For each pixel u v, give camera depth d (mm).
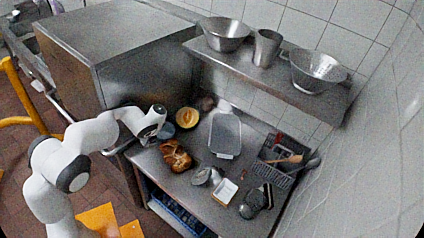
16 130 2127
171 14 1198
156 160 1138
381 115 513
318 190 703
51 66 1072
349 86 907
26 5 2363
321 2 816
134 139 1101
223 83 1383
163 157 1158
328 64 873
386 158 373
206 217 953
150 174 1074
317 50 929
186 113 1322
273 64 972
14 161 1860
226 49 969
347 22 795
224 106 1465
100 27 970
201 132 1326
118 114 850
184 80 1315
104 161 1440
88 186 1835
